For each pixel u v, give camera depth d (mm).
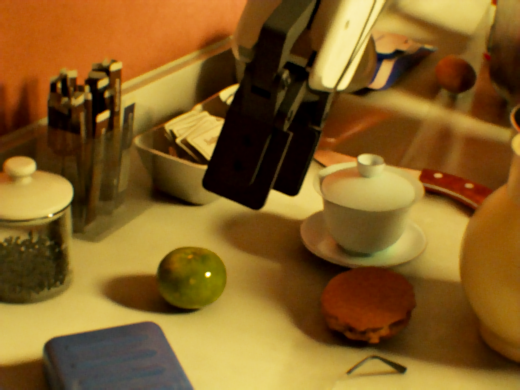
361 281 893
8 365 818
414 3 1742
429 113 1318
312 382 817
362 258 970
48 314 883
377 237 948
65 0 1064
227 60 1321
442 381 826
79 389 740
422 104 1344
